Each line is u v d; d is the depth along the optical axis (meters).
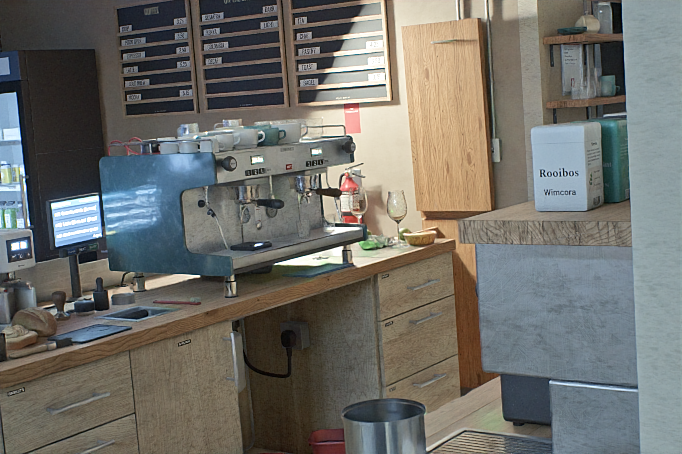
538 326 1.619
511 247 1.627
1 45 7.675
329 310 4.338
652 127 1.338
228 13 6.456
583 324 1.578
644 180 1.353
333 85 6.076
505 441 1.921
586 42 5.579
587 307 1.570
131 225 3.779
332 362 4.364
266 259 3.700
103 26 7.078
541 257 1.601
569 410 1.608
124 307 3.584
